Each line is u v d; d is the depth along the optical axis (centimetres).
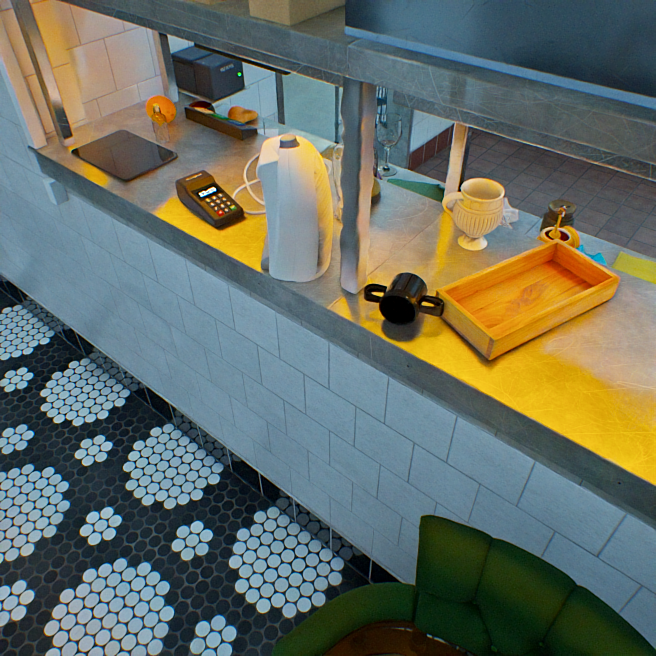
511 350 100.4
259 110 237.3
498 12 68.6
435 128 362.1
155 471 208.8
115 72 181.9
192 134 163.8
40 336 260.8
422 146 357.6
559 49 66.4
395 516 146.2
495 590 94.7
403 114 332.8
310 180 103.2
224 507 197.9
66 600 176.6
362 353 113.7
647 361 98.0
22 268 243.8
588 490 96.6
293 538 189.4
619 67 63.5
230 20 92.4
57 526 194.1
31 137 156.3
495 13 68.8
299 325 127.3
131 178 145.2
